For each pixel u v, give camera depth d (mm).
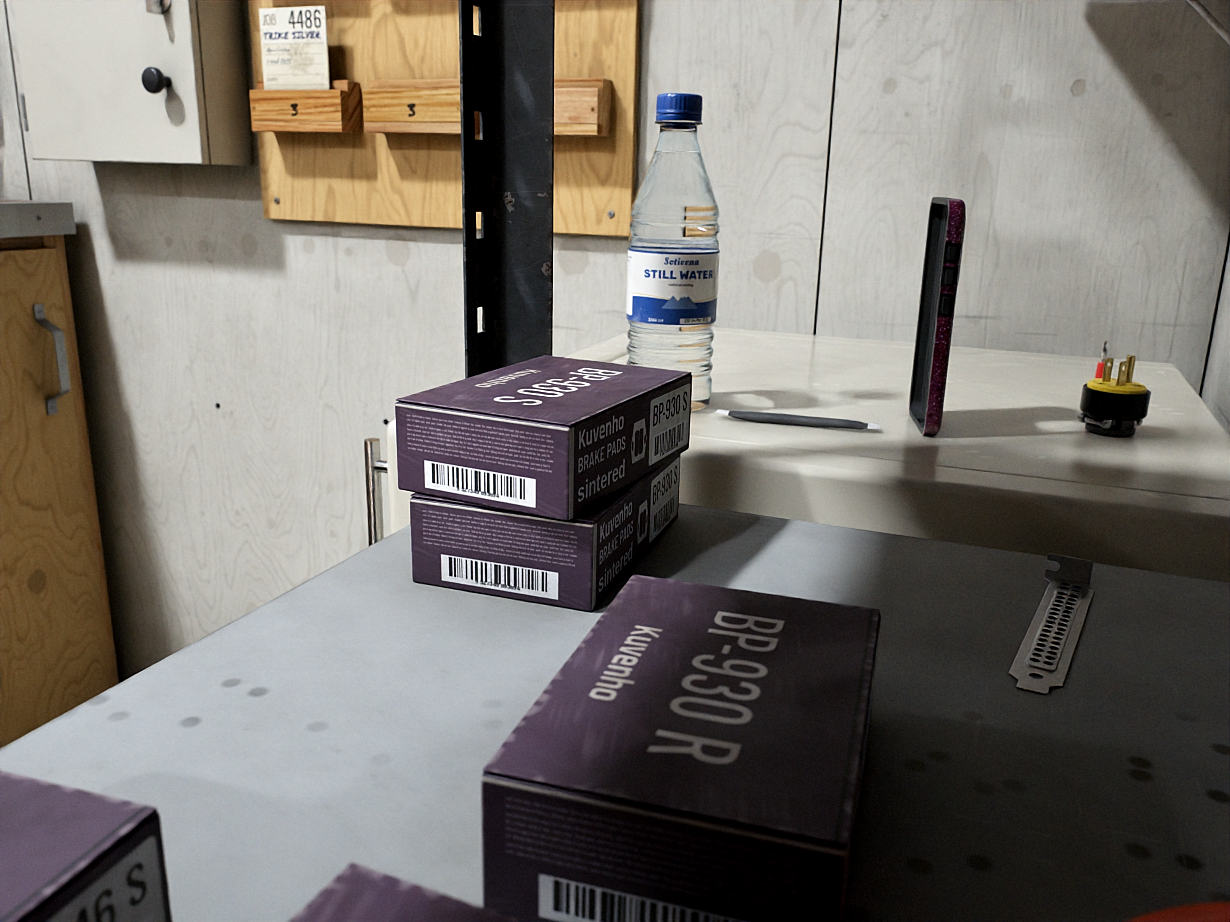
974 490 566
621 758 241
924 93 1066
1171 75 982
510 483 410
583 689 273
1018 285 1079
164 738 318
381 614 409
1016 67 1029
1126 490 565
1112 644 399
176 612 1673
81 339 1598
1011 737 330
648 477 471
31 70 1371
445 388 449
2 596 1488
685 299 696
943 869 266
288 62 1281
